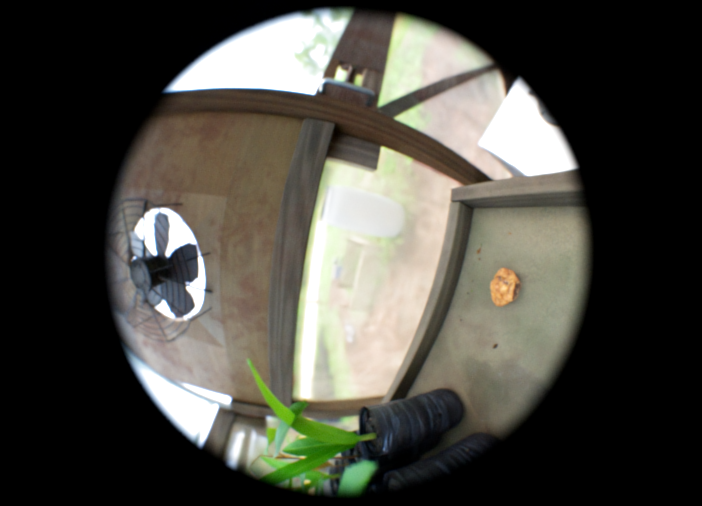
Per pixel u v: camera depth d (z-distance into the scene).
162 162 0.222
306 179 0.308
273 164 0.298
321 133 0.296
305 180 0.308
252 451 1.688
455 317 0.216
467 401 0.142
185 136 0.227
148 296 0.260
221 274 0.309
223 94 0.218
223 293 0.316
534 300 0.107
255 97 0.240
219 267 0.305
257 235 0.316
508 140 0.244
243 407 0.360
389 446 0.104
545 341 0.085
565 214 0.082
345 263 3.185
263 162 0.292
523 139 0.205
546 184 0.085
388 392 0.268
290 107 0.265
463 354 0.180
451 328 0.217
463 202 0.209
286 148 0.297
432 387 0.209
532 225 0.120
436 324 0.235
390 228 1.852
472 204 0.202
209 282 0.304
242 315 0.334
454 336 0.207
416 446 0.133
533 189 0.099
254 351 0.354
